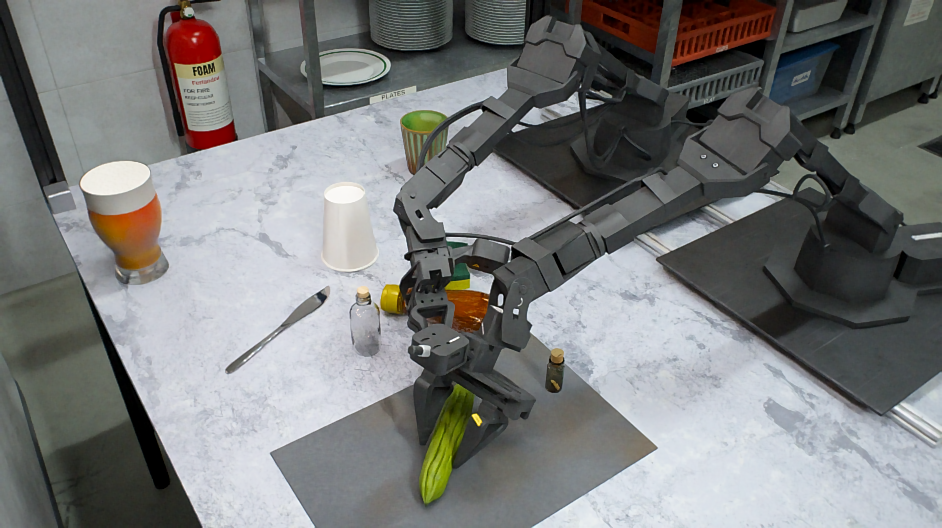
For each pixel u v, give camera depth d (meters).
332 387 1.000
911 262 1.119
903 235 1.157
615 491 0.880
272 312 1.114
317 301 1.130
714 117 2.967
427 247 0.977
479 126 1.062
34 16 1.991
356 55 2.346
